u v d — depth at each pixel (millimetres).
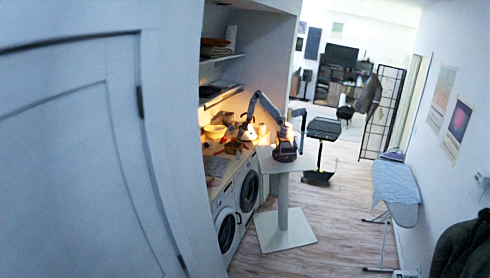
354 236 2561
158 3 510
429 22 2912
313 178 3281
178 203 795
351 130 5561
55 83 221
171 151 737
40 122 191
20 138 137
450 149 1764
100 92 372
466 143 1544
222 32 2083
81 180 316
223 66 2274
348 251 2330
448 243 1121
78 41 265
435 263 1223
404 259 2234
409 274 1659
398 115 3784
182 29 673
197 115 903
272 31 2214
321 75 6690
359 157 4226
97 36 322
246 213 2161
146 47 503
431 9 2906
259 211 2515
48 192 206
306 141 4521
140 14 439
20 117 136
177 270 745
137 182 546
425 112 2519
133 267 481
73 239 261
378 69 3723
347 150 4574
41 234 164
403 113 3762
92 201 350
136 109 524
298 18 2242
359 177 3777
